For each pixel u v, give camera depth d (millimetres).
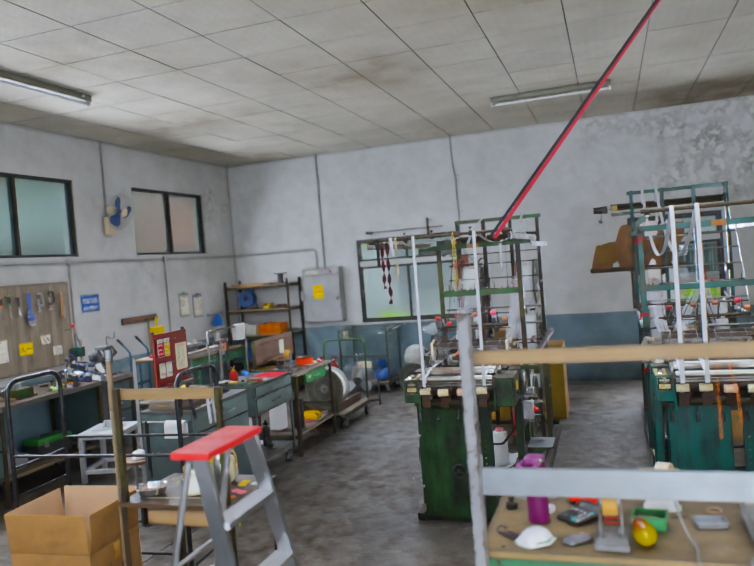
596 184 9249
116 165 8508
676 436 4311
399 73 6314
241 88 6394
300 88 6563
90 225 8010
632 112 9065
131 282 8624
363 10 4666
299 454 6793
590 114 9053
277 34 5004
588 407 7881
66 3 4157
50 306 7265
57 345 7372
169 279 9367
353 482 5860
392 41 5381
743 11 5332
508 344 5105
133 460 5394
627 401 8021
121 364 8348
